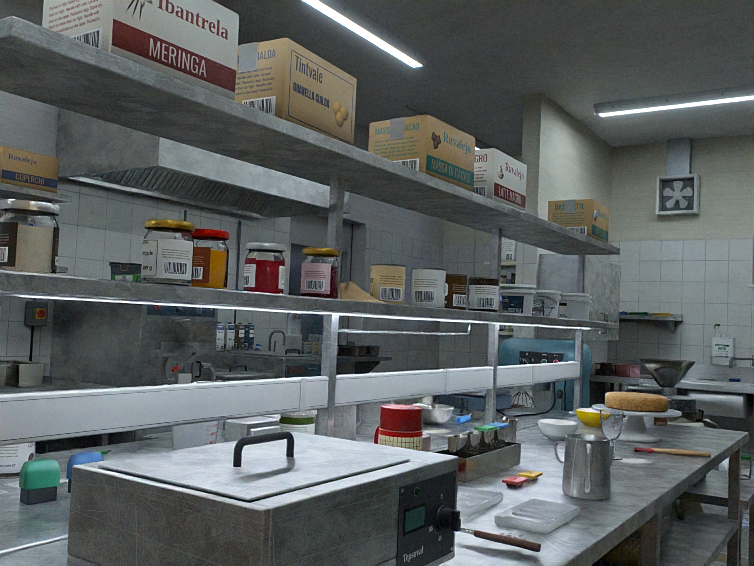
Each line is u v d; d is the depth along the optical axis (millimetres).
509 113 6536
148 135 4000
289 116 1548
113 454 1996
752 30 4555
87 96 1293
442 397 3407
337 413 2311
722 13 4335
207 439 2304
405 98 6234
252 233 5904
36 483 1454
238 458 1007
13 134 4267
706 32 4615
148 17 1256
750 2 4178
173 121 1436
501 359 4018
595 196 7106
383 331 2239
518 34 4776
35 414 1231
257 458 1075
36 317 4293
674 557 2474
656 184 7172
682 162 7081
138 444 2164
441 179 2117
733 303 6845
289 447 1099
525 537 1373
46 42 1063
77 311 4324
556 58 5167
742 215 6860
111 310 4157
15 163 3962
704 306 6978
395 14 4550
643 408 2625
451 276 2376
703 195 7055
